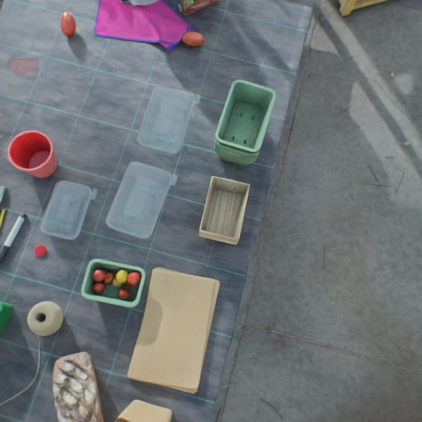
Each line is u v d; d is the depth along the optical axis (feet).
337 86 7.183
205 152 3.993
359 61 7.335
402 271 6.354
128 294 3.525
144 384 3.421
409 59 7.384
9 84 4.112
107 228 3.760
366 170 6.781
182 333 3.486
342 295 6.224
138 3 4.360
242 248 3.753
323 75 7.232
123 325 3.539
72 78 4.155
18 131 3.981
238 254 3.738
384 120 7.039
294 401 5.805
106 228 3.759
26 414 3.330
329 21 7.540
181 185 3.895
